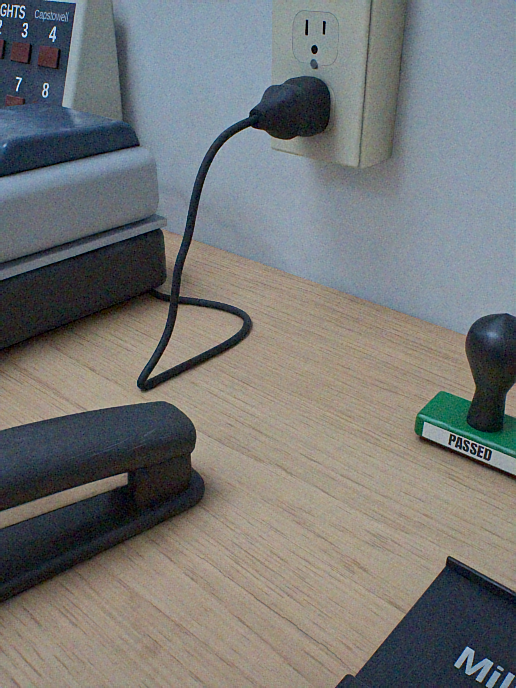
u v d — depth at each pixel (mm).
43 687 243
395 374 418
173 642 259
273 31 433
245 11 490
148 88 585
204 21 518
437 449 357
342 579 285
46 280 433
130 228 468
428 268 472
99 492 293
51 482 265
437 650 253
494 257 437
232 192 566
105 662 252
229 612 270
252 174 544
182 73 553
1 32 611
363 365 427
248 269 550
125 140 455
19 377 414
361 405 391
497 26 384
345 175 487
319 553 297
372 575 286
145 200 467
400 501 324
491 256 438
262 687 243
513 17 377
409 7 412
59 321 452
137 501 304
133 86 596
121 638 260
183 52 544
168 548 299
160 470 303
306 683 245
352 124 421
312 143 445
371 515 316
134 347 445
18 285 421
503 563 292
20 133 412
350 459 350
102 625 265
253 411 385
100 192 440
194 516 315
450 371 421
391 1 398
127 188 453
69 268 443
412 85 429
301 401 394
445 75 413
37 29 579
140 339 454
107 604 274
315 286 524
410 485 334
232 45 509
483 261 443
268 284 527
